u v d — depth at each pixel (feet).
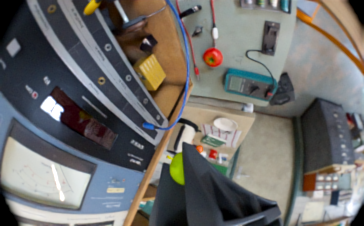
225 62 1.022
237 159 3.906
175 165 0.313
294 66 2.398
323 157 1.645
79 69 0.333
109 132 0.565
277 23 0.470
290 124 4.136
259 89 0.990
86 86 0.393
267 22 0.510
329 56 1.209
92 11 0.242
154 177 2.824
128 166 0.717
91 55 0.366
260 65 0.863
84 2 0.204
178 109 1.263
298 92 2.995
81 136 0.393
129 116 0.681
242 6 0.508
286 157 3.430
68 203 0.273
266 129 4.477
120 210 0.624
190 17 0.746
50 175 0.224
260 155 3.939
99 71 0.431
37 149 0.176
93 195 0.428
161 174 0.347
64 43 0.225
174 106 1.243
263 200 0.208
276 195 2.740
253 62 0.877
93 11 0.248
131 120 0.703
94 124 0.469
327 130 1.727
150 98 0.843
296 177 2.584
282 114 4.354
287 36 0.508
